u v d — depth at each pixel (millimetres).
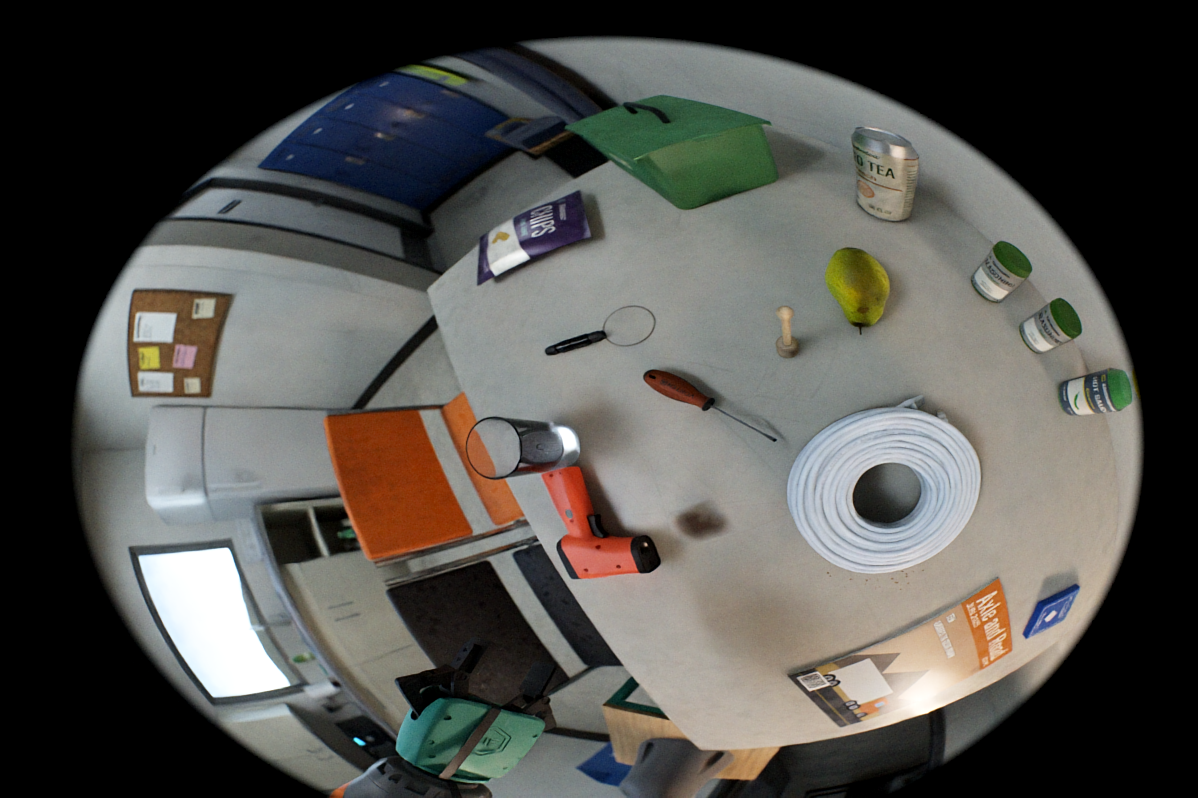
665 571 349
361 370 1749
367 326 1424
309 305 1068
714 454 325
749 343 304
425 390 1751
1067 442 127
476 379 478
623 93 314
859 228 228
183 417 943
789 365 288
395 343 1670
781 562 292
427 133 980
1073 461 120
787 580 288
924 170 115
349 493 646
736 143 182
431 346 1736
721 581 320
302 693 919
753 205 280
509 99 630
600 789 639
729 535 318
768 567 298
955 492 176
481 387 472
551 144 828
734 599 313
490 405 463
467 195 1735
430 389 1727
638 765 378
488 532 830
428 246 1845
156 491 655
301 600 1194
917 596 219
